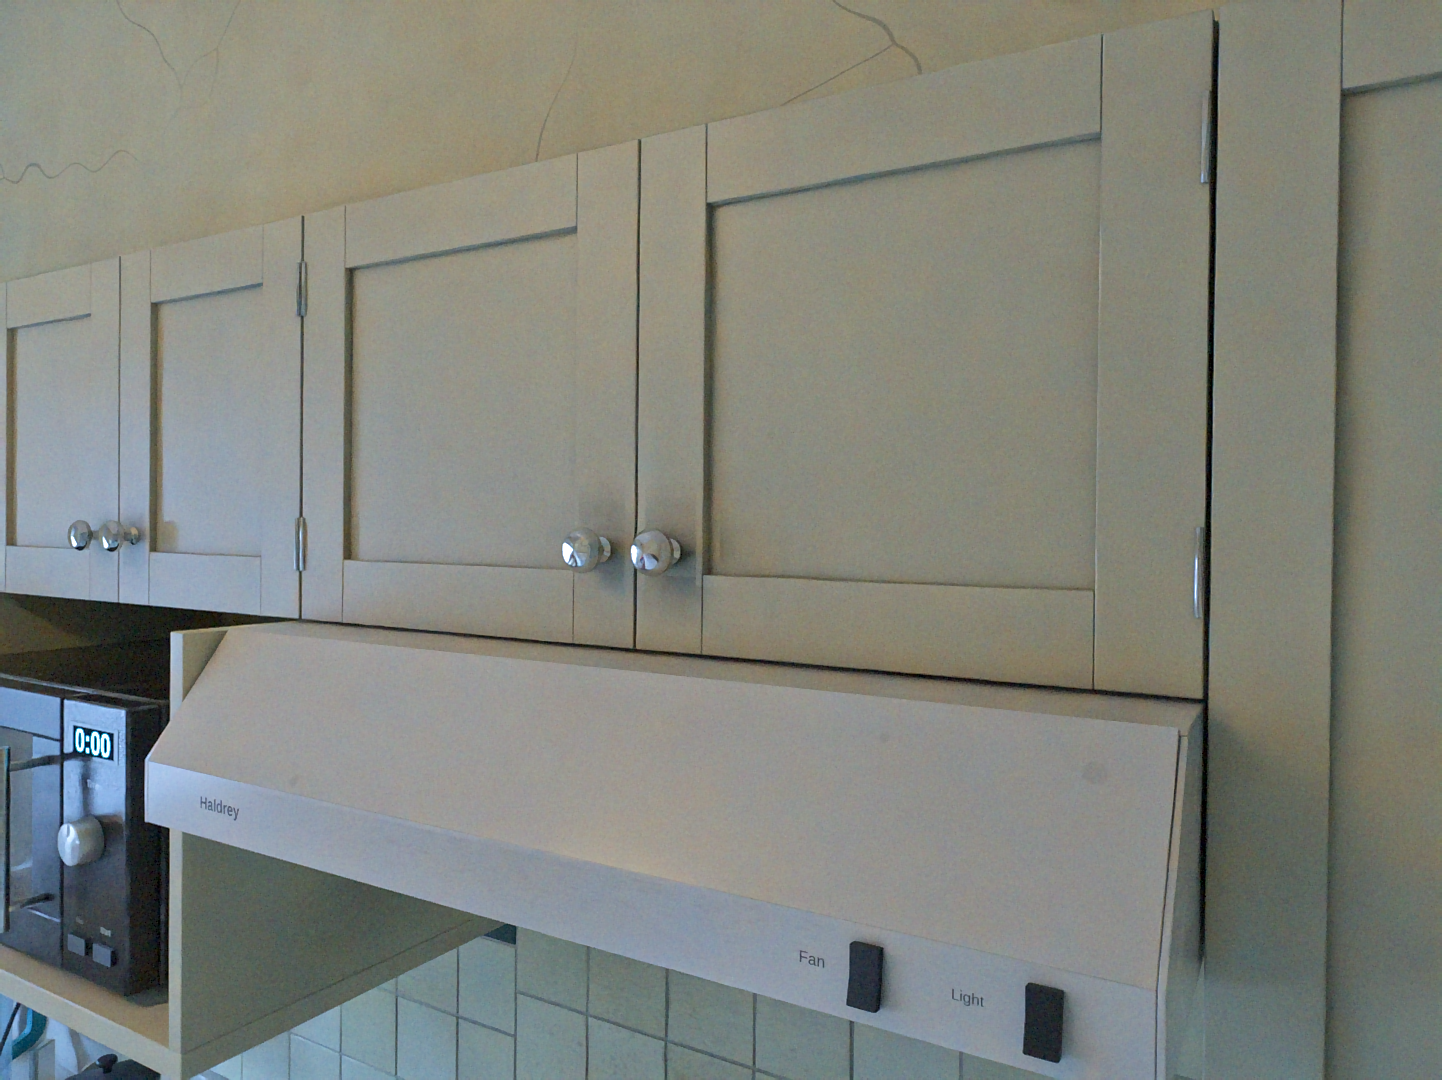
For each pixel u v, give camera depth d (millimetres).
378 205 881
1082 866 468
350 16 1352
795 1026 1011
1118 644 571
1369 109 515
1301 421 524
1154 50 560
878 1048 966
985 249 617
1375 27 508
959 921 477
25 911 1002
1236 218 540
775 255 690
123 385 1086
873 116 645
